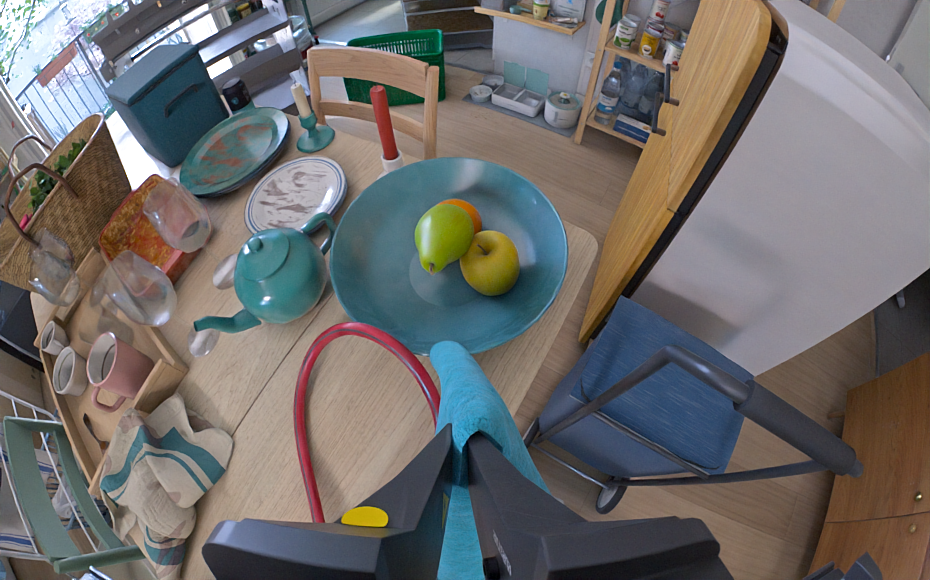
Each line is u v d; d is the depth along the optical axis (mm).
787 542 890
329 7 2518
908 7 426
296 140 658
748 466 1042
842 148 330
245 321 422
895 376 741
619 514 998
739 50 348
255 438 404
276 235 408
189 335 464
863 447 772
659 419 552
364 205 488
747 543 913
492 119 1805
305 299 428
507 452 117
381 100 437
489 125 1781
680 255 669
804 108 326
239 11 1627
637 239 779
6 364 787
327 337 401
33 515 216
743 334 782
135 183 631
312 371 449
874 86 252
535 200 495
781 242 520
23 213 402
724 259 622
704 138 456
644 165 968
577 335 1273
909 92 315
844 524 679
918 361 644
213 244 541
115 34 554
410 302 481
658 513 992
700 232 598
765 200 475
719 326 800
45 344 384
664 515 988
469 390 136
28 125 798
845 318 564
